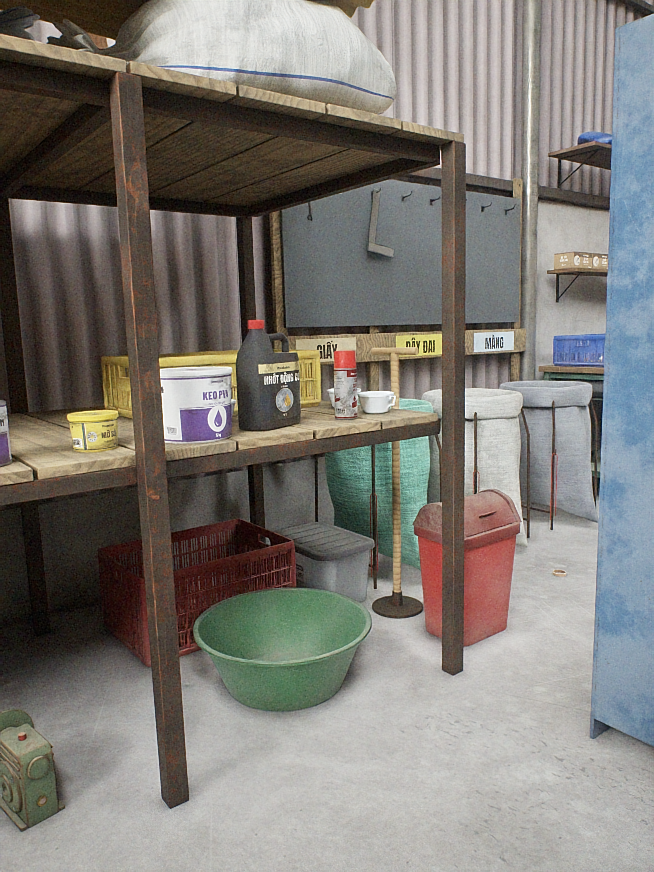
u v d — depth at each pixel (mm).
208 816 1529
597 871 1340
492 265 3893
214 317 2974
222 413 1619
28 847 1447
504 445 3180
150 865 1390
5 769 1525
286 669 1853
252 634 2281
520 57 4001
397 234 3432
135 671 2203
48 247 2545
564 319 4526
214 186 2363
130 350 1411
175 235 2843
